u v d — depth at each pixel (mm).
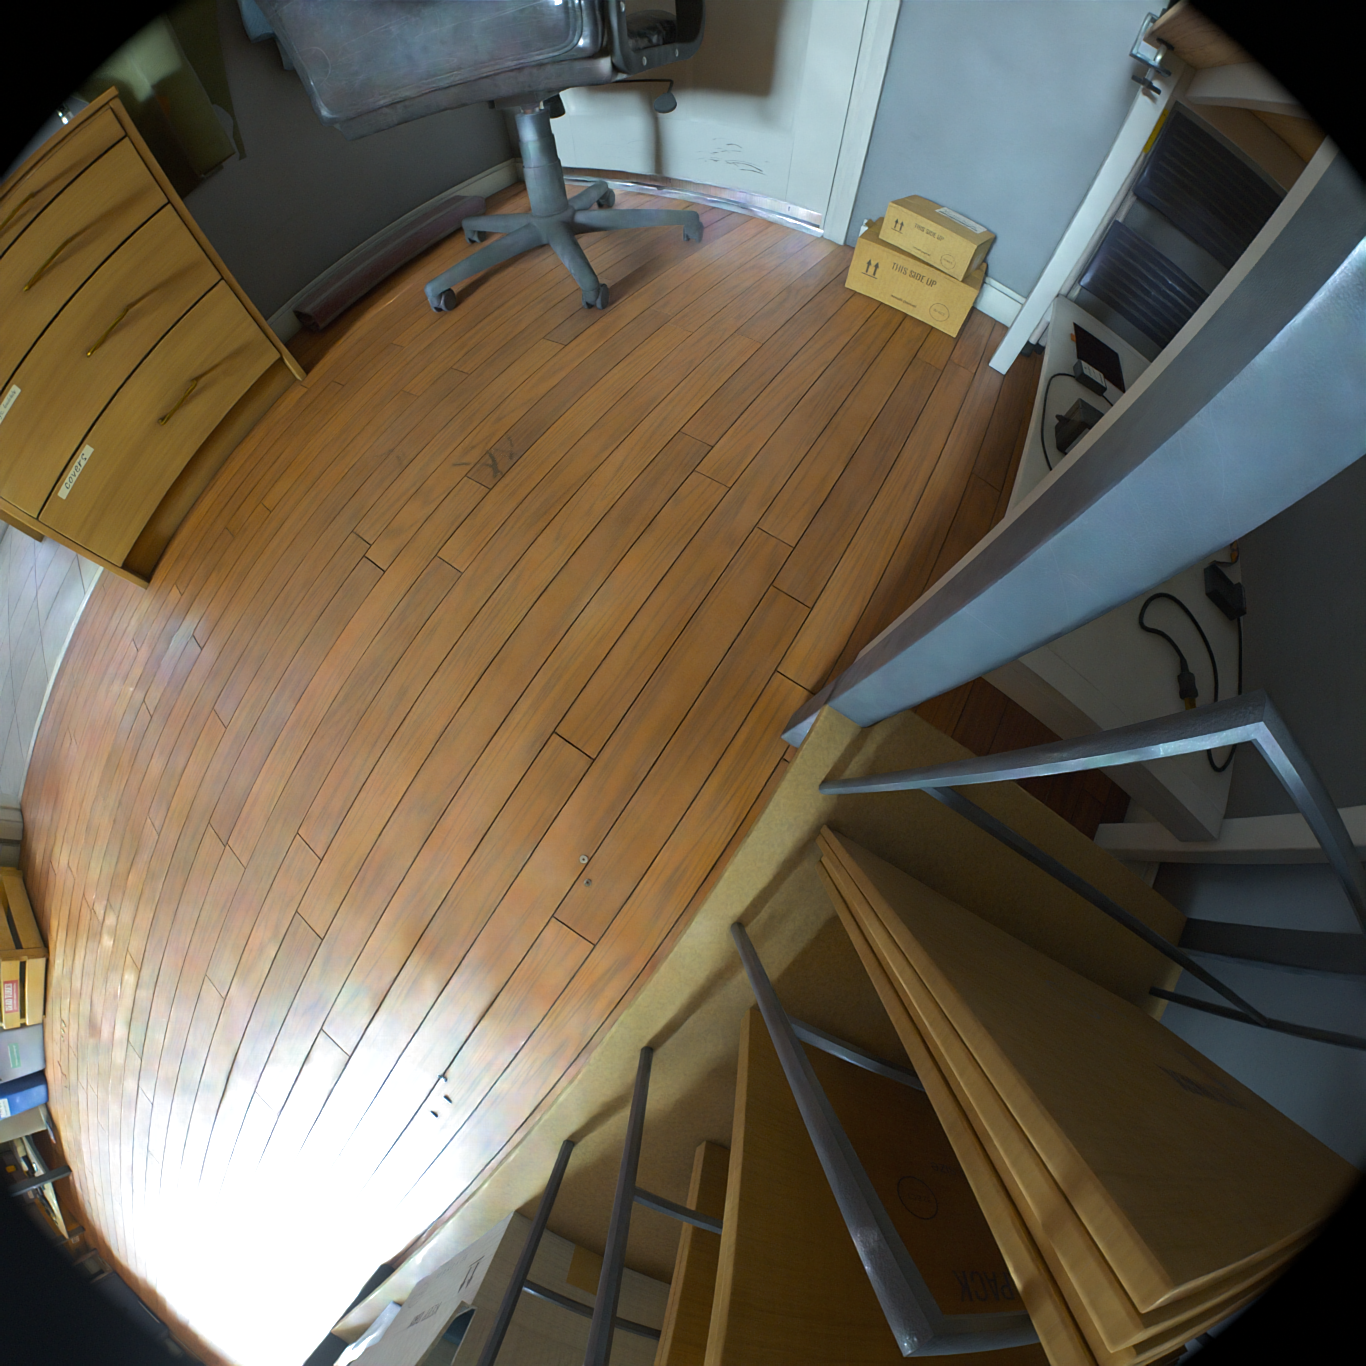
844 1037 288
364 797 526
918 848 323
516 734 547
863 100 460
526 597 590
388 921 488
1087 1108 54
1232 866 288
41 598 644
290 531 630
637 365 695
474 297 774
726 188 824
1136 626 347
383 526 624
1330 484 222
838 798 334
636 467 639
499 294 772
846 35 330
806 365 697
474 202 831
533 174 579
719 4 331
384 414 687
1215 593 345
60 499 341
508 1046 452
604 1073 282
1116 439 87
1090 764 90
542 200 641
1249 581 395
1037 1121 50
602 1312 67
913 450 652
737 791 531
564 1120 270
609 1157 261
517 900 499
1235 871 280
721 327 723
